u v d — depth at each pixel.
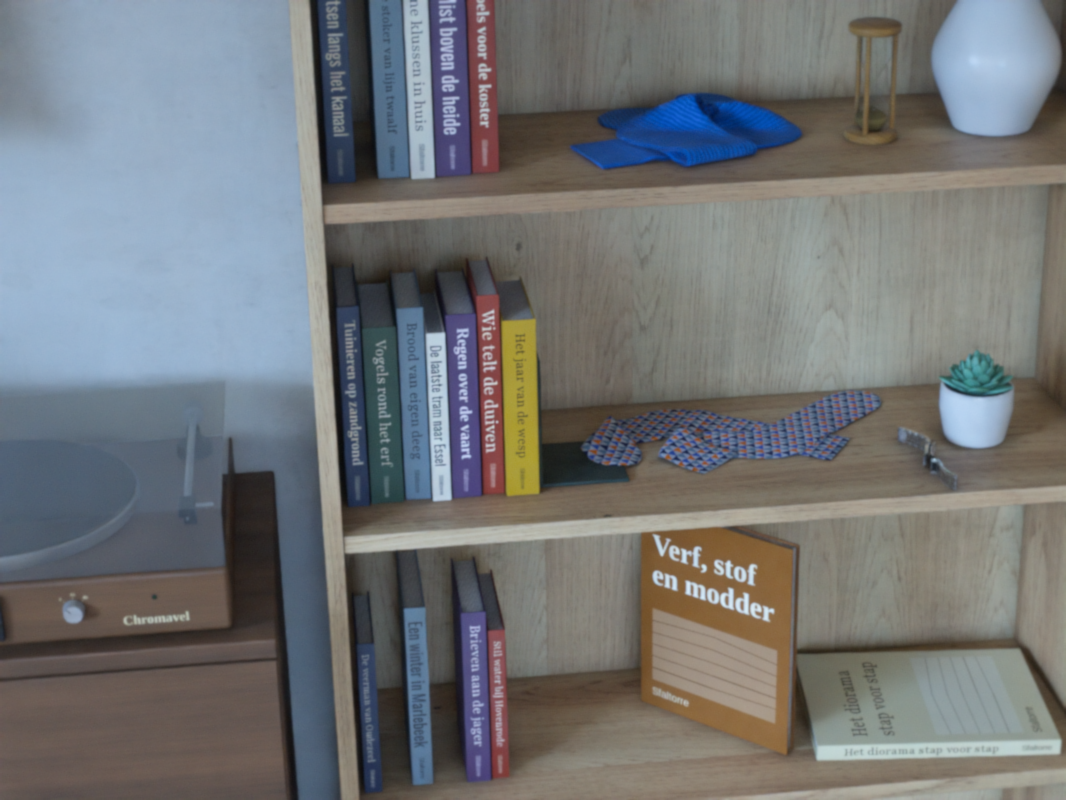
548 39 2.357
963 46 2.217
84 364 2.444
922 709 2.538
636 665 2.681
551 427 2.478
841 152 2.216
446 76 2.124
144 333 2.439
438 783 2.446
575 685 2.644
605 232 2.453
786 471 2.353
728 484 2.324
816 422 2.465
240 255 2.417
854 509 2.285
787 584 2.402
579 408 2.528
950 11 2.259
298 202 2.402
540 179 2.148
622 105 2.397
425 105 2.129
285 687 2.390
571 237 2.450
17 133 2.332
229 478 2.321
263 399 2.488
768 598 2.427
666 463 2.378
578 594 2.631
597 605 2.641
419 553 2.582
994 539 2.675
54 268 2.396
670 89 2.396
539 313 2.481
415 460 2.286
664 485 2.325
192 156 2.366
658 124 2.288
